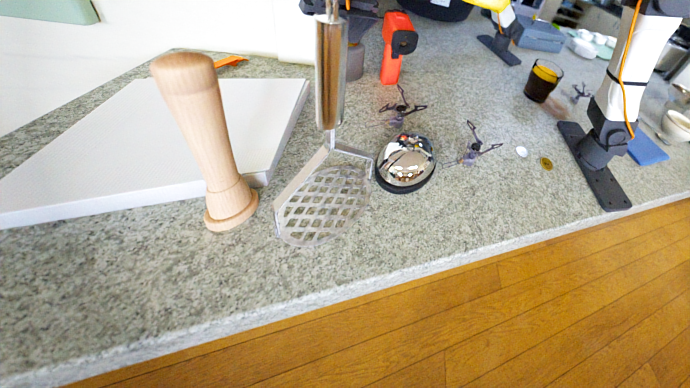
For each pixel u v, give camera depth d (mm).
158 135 227
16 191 168
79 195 177
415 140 288
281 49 384
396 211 266
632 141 573
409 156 284
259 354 596
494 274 917
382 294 763
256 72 361
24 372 131
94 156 198
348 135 326
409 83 471
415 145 297
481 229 282
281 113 291
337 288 200
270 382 569
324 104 174
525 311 855
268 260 200
